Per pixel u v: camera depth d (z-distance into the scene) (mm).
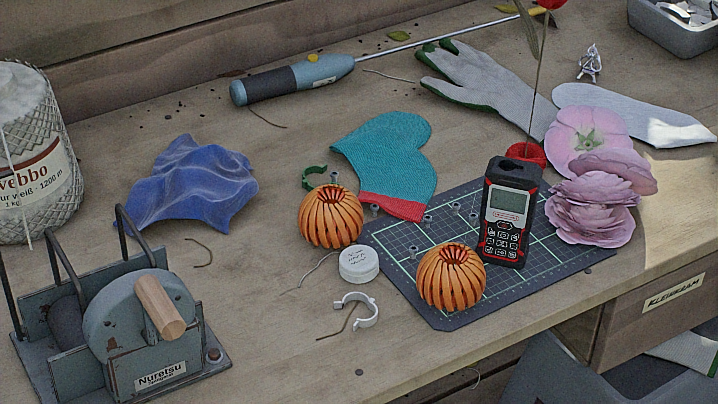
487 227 1143
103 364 991
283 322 1108
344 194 1181
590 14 1555
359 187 1265
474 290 1097
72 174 1207
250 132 1337
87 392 1023
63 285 1047
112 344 964
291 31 1442
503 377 1911
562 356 1668
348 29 1491
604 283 1158
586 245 1197
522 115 1350
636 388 1616
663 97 1409
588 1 1581
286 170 1285
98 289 1073
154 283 899
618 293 1172
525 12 1158
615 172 1196
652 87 1425
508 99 1368
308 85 1388
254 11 1393
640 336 1264
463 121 1362
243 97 1354
